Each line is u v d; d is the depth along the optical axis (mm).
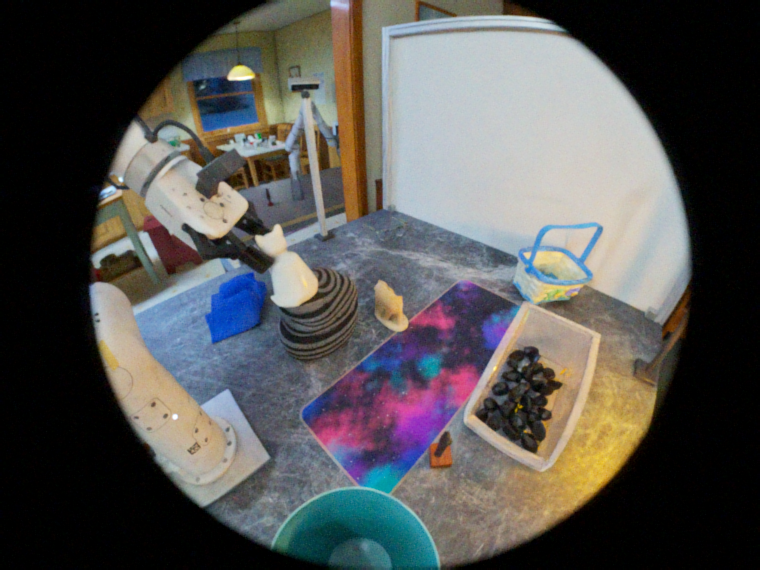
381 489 371
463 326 648
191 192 292
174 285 2166
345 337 584
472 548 300
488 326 649
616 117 549
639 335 614
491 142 808
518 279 739
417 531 266
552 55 579
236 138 3822
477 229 987
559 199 743
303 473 387
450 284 788
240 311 644
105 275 1906
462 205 986
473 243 993
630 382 506
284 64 3753
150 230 2000
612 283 729
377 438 435
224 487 347
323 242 987
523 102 690
